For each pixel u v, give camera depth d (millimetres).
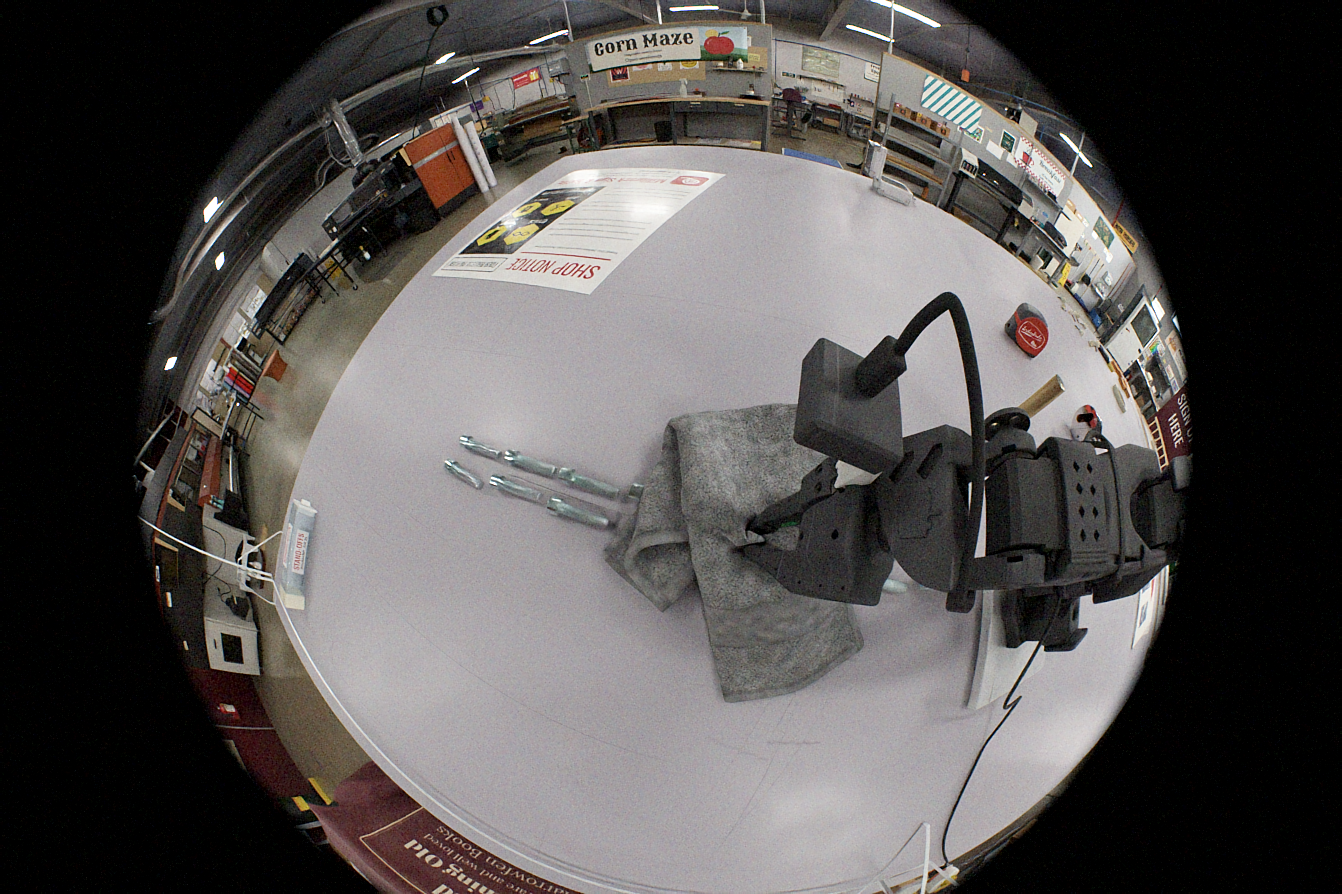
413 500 257
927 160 1776
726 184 475
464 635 201
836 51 2357
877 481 112
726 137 2802
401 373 340
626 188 495
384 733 142
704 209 422
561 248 404
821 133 4281
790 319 301
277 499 1408
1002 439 63
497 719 168
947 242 394
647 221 413
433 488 260
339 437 314
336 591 216
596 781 144
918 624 169
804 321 298
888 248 364
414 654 191
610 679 185
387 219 2969
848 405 81
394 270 2633
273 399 2306
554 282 364
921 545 82
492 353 323
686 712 170
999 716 91
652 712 172
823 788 120
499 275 396
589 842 107
